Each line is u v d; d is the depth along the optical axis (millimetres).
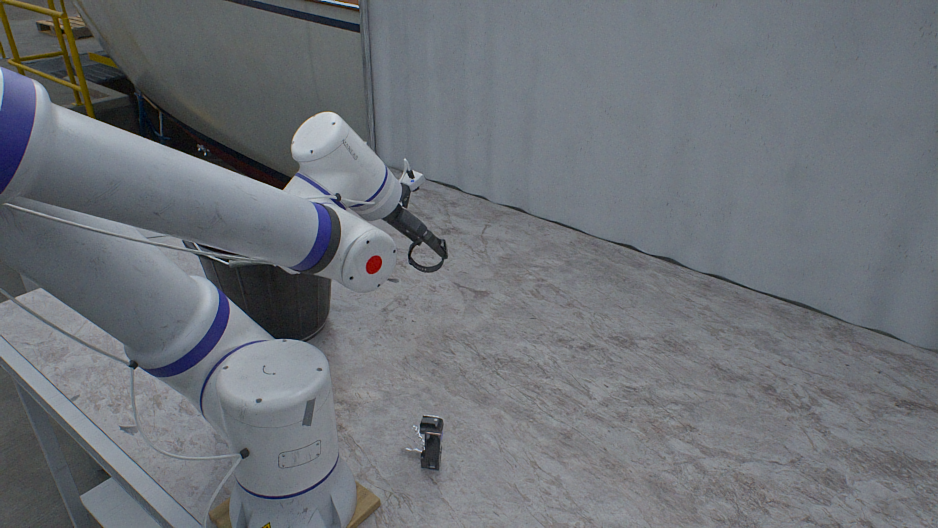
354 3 2399
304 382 908
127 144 686
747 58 1513
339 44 2579
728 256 1734
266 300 1359
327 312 1513
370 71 2279
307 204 887
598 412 1301
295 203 864
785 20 1436
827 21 1388
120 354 1434
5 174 592
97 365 1400
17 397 2620
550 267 1795
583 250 1882
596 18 1704
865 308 1553
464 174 2200
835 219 1532
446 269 1776
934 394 1365
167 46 3591
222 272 1325
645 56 1667
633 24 1651
